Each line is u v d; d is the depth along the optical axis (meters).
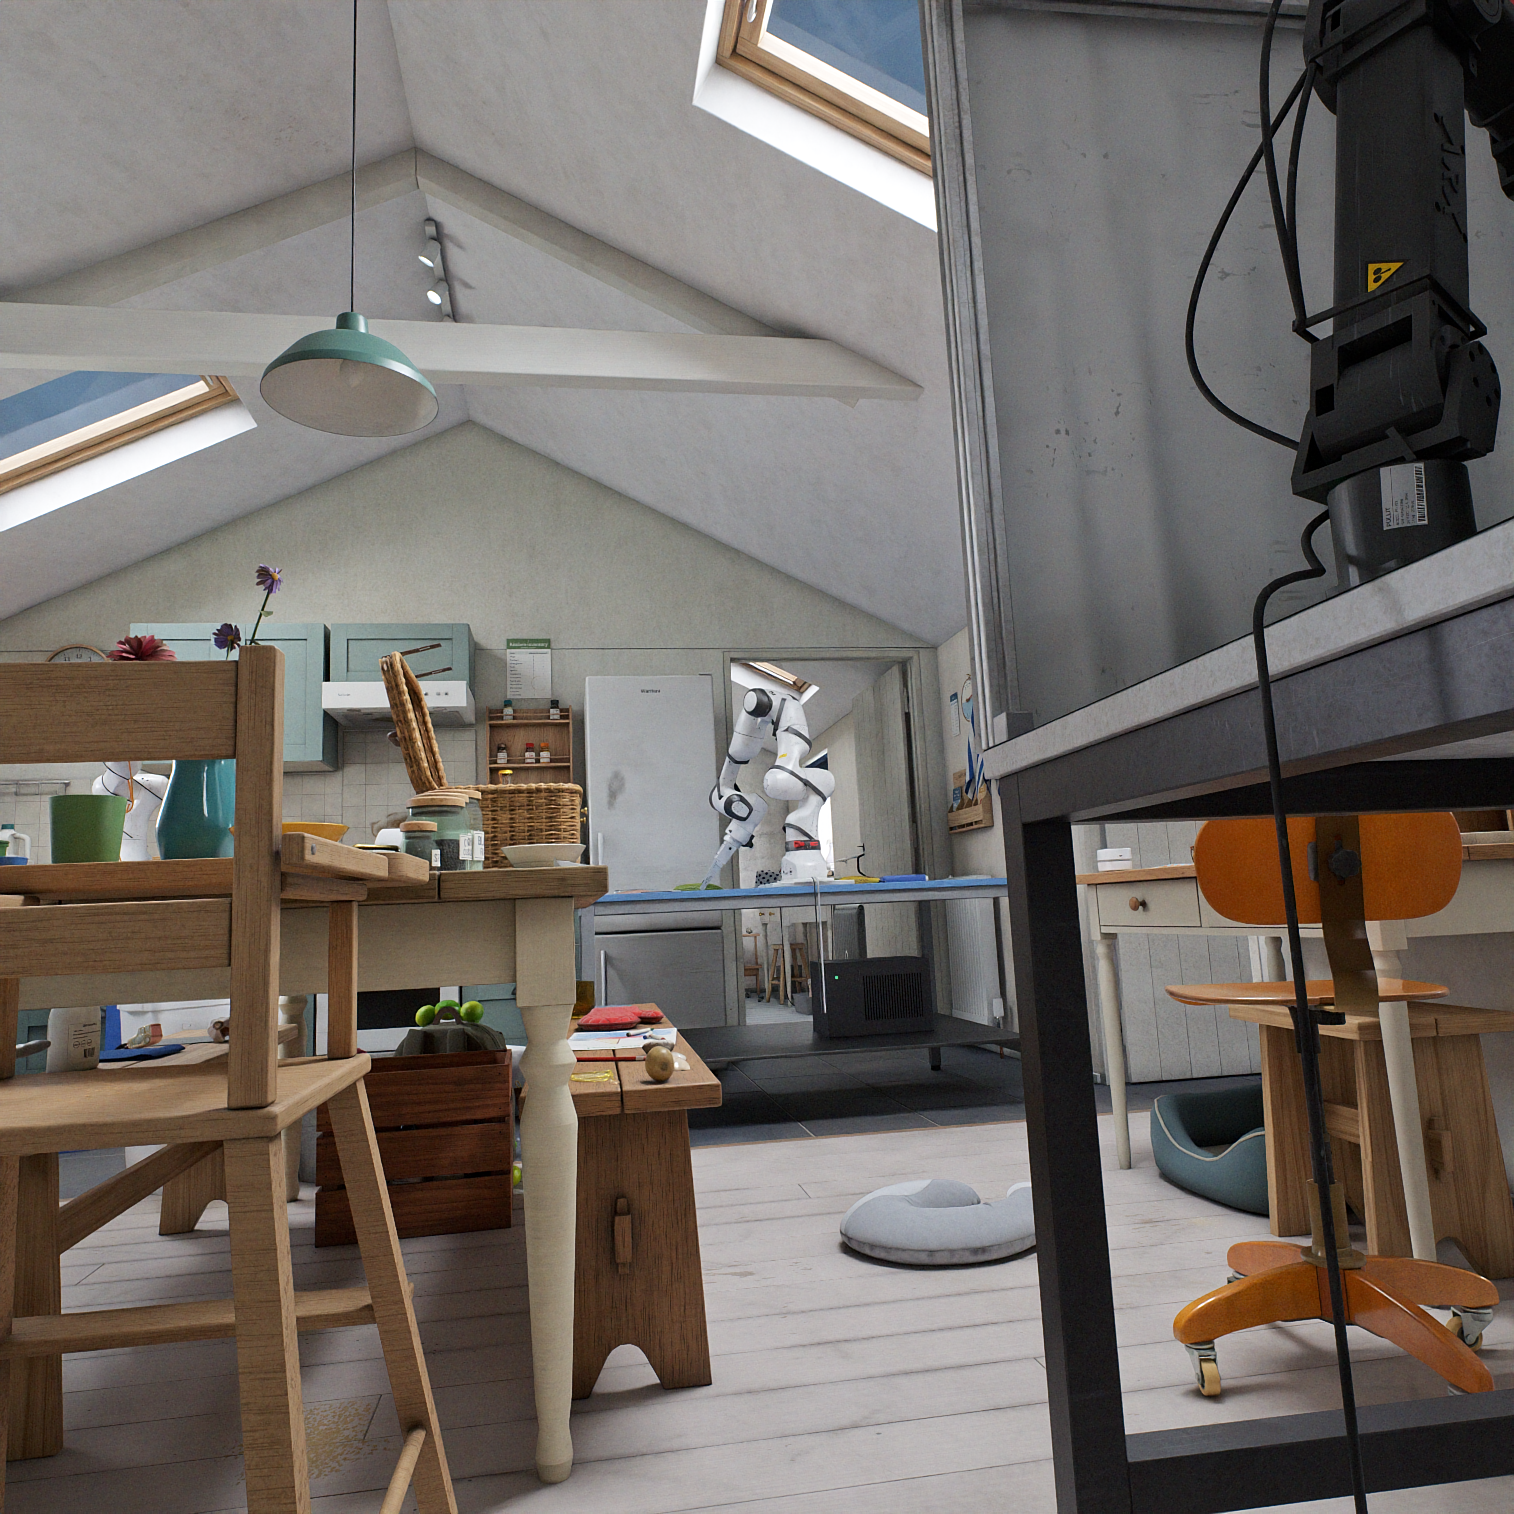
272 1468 0.706
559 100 3.020
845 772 7.513
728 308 3.590
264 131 3.135
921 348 3.376
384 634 4.852
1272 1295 1.529
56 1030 1.943
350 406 2.466
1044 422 1.093
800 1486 1.295
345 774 5.033
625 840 4.562
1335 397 0.560
